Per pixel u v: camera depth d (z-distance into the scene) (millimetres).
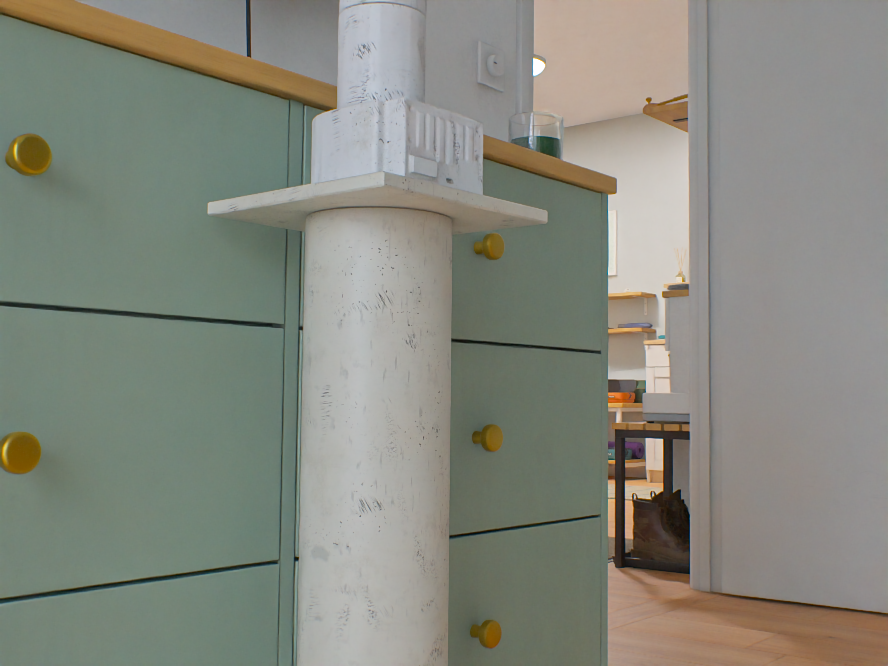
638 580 3039
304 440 930
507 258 1335
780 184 2771
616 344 7452
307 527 915
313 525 908
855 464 2616
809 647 2218
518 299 1350
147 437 919
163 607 926
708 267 2917
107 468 888
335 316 906
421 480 903
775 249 2769
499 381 1314
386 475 890
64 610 854
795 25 2772
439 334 927
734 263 2835
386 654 881
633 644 2231
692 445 2927
